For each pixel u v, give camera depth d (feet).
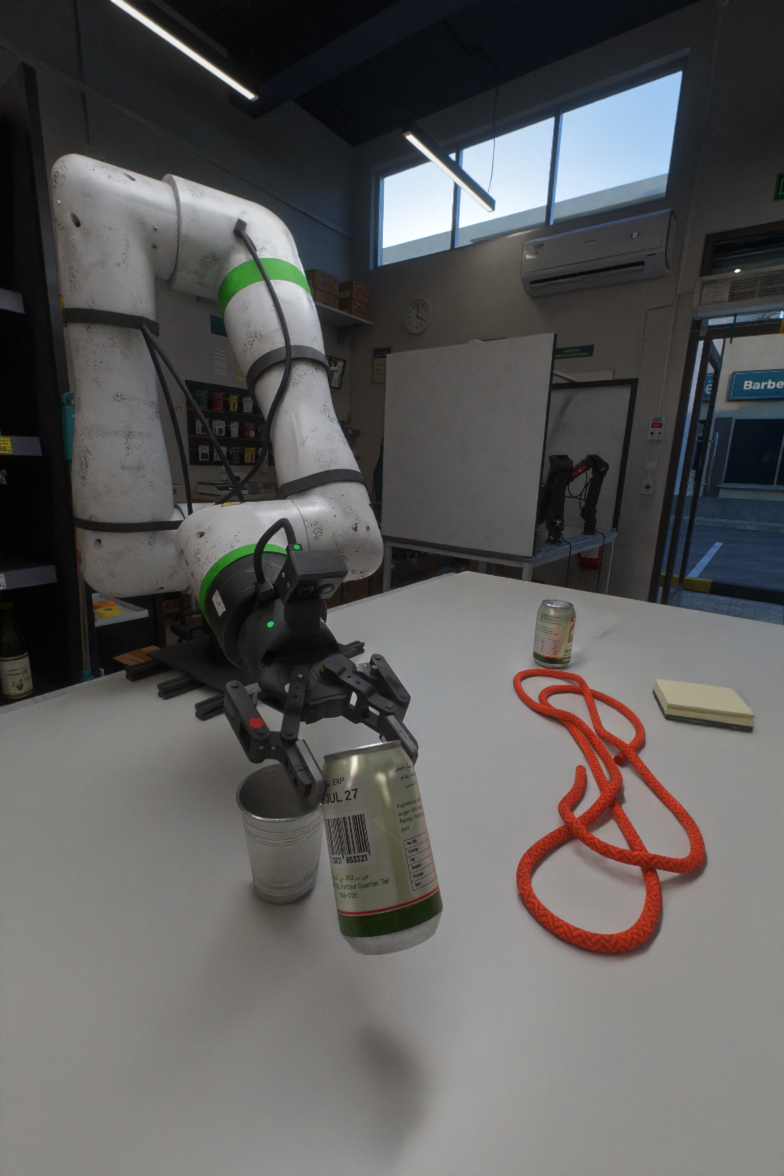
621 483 10.273
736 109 10.510
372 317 16.561
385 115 14.397
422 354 7.945
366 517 1.951
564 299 13.060
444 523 8.195
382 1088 0.970
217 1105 0.936
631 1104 0.958
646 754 2.132
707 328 11.530
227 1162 0.861
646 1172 0.866
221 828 1.630
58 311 3.714
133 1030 1.053
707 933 1.317
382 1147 0.886
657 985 1.180
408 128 10.147
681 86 11.146
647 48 11.202
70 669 4.579
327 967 1.196
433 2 9.595
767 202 10.470
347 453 2.026
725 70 10.508
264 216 2.179
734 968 1.227
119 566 2.211
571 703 2.567
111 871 1.449
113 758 1.981
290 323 2.065
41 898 1.355
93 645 4.311
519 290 13.682
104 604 4.885
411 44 11.911
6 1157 0.858
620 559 13.321
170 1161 0.860
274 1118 0.921
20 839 1.556
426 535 8.445
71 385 10.806
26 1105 0.927
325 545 1.836
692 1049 1.052
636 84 11.680
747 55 10.275
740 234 10.918
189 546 1.669
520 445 7.182
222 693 2.402
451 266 14.691
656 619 4.046
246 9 11.122
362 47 10.699
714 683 2.865
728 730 2.351
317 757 2.033
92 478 2.098
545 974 1.197
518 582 5.155
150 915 1.316
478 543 7.864
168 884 1.412
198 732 2.186
